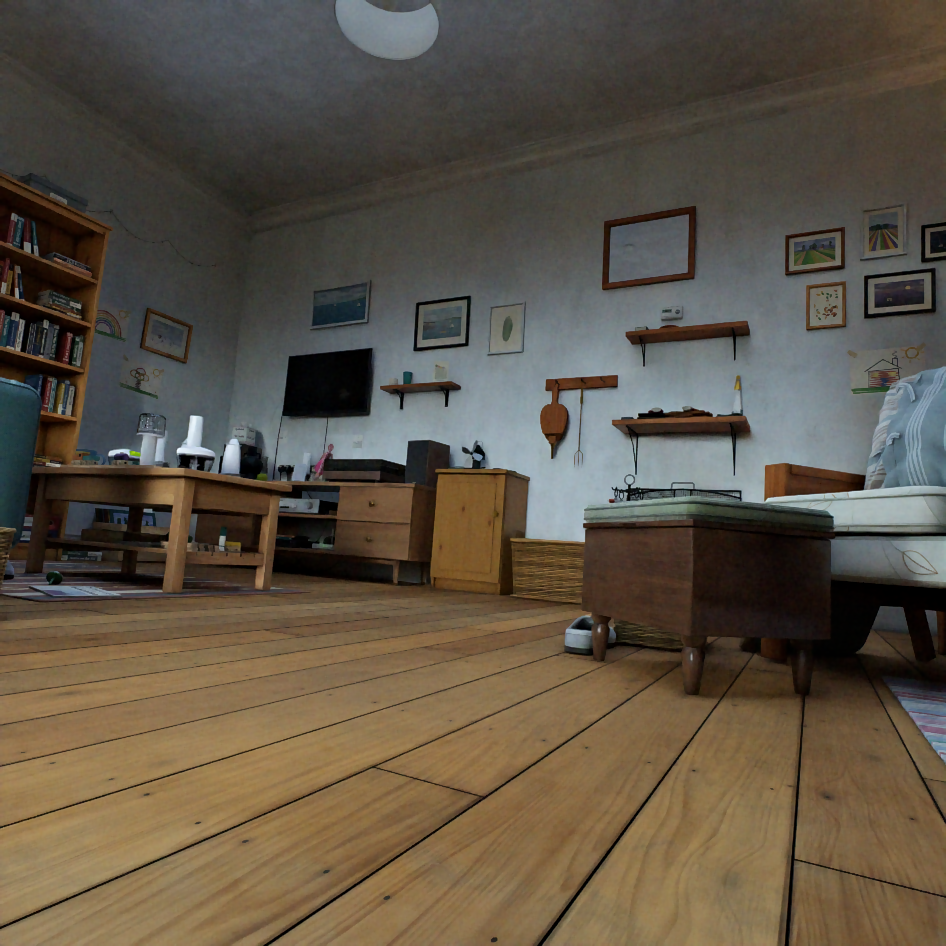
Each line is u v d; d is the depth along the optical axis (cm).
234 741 70.6
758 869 49.2
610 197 374.4
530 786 63.5
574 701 102.4
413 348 422.6
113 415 414.9
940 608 161.1
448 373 409.3
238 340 504.4
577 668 133.0
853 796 66.9
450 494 356.4
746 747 82.8
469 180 420.7
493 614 233.8
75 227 377.6
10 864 42.0
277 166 436.8
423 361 419.6
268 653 124.7
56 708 77.8
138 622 151.7
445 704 94.4
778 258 326.6
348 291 455.9
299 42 325.0
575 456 362.2
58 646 115.7
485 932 38.6
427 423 411.4
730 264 337.3
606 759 73.8
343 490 374.5
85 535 267.9
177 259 455.8
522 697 102.7
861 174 314.0
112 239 413.1
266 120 388.7
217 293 486.8
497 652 146.5
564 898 43.1
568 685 114.7
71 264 365.1
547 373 377.4
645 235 359.2
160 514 445.5
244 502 246.7
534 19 300.7
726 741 85.0
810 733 92.2
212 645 128.8
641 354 352.8
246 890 41.2
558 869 47.0
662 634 170.0
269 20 312.2
